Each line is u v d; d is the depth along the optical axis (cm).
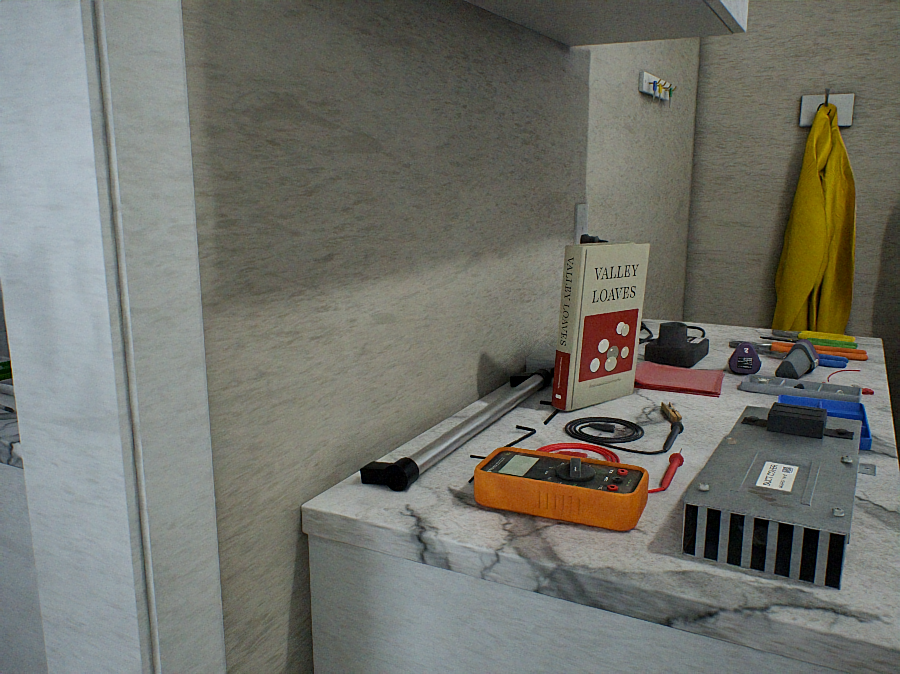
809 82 232.3
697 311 259.6
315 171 77.7
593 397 114.4
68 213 57.3
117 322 58.1
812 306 230.9
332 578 81.9
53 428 62.9
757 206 245.2
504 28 114.1
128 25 55.1
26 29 55.8
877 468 90.7
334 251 81.8
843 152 225.2
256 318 71.9
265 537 76.1
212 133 64.9
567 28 122.0
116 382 58.5
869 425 106.2
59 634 67.9
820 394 116.8
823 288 230.4
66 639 67.5
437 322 104.0
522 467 81.4
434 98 97.6
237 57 66.6
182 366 62.3
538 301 137.4
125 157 56.0
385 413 94.2
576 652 70.1
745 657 63.0
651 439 100.6
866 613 60.9
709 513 78.5
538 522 76.7
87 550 63.8
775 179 241.4
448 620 76.0
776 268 246.0
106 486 61.2
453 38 100.5
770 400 117.8
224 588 71.5
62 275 58.9
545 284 139.8
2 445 94.5
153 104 57.4
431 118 97.4
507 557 70.4
